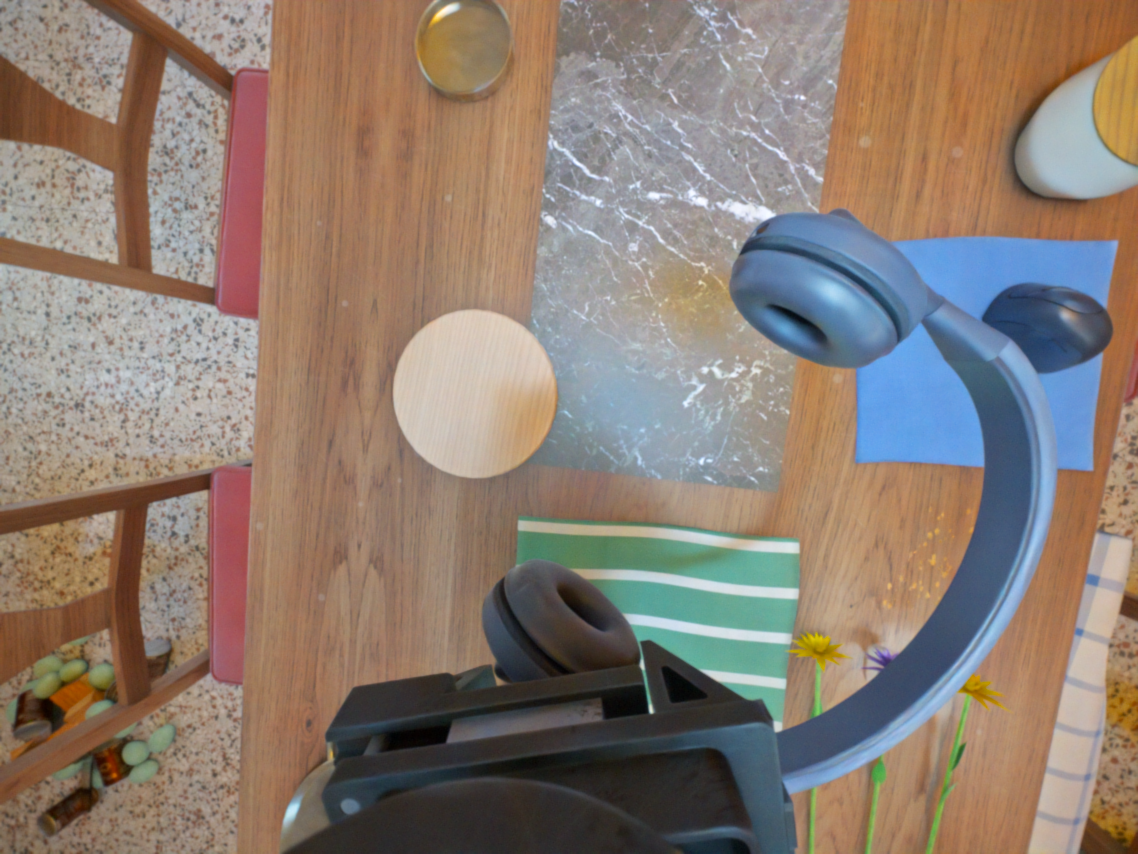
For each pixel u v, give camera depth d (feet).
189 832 4.902
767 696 1.677
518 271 1.648
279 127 1.685
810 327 0.579
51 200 4.472
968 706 1.545
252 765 1.909
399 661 1.811
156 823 4.931
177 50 2.405
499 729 0.394
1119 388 1.501
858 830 1.698
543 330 1.646
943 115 1.485
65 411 4.637
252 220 2.732
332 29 1.639
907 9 1.470
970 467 1.562
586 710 0.396
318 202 1.694
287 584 1.828
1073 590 1.564
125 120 2.307
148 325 4.480
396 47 1.624
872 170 1.516
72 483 4.696
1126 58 1.178
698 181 1.559
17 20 4.353
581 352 1.640
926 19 1.467
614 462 1.661
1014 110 1.465
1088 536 1.546
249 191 2.717
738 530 1.650
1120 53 1.181
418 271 1.680
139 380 4.536
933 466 1.573
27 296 4.573
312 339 1.738
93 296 4.509
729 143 1.540
